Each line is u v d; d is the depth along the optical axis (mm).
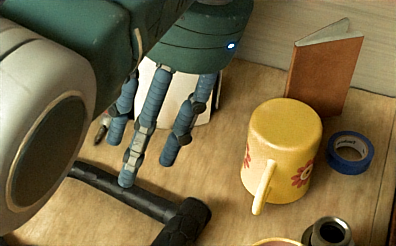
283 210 925
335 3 1007
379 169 977
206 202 927
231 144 990
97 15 418
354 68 971
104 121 974
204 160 970
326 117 1032
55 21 410
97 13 419
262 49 1101
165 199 892
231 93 1052
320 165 975
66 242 879
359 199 943
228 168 964
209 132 1002
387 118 1037
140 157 715
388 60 1047
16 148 341
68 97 365
